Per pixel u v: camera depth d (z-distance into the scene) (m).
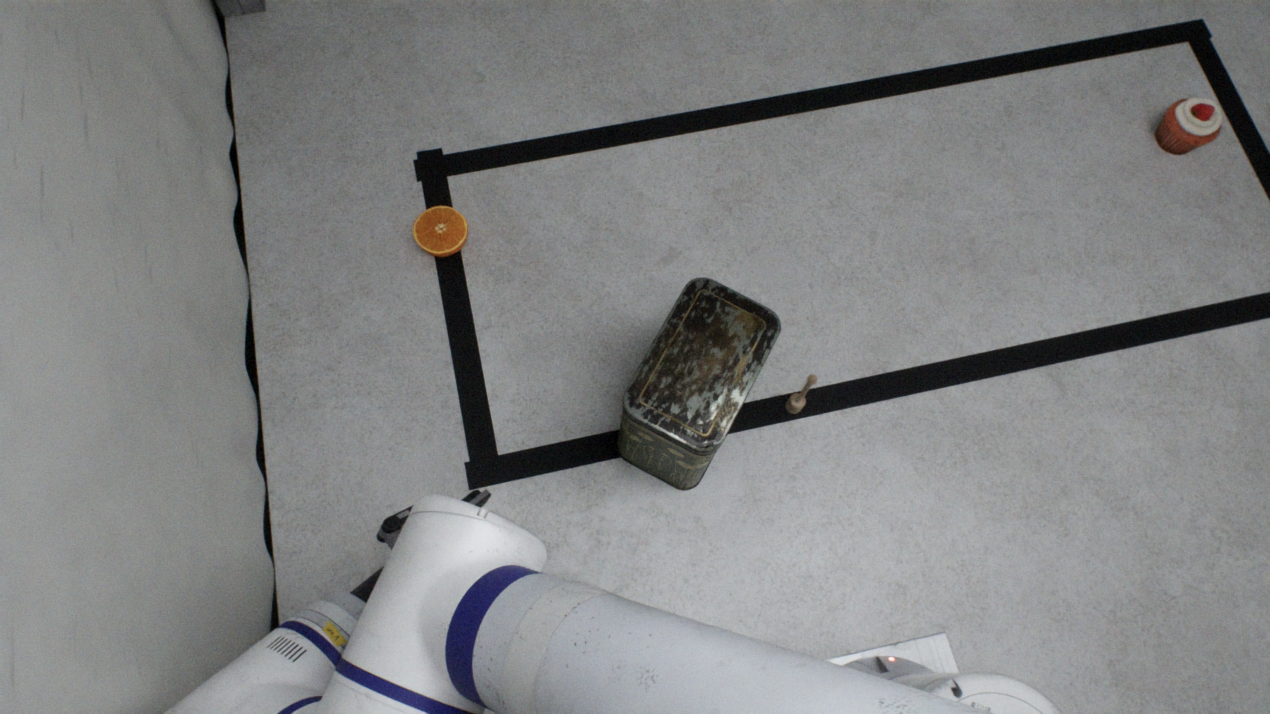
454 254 1.198
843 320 1.190
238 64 1.286
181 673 0.778
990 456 1.135
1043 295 1.216
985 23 1.370
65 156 0.739
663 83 1.307
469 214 1.220
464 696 0.546
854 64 1.334
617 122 1.281
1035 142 1.300
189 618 0.813
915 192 1.263
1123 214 1.265
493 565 0.567
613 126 1.278
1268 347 1.204
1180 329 1.207
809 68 1.328
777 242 1.226
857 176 1.268
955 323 1.196
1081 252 1.241
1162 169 1.293
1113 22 1.381
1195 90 1.343
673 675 0.433
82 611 0.636
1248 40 1.380
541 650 0.485
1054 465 1.134
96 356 0.727
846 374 1.164
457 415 1.122
